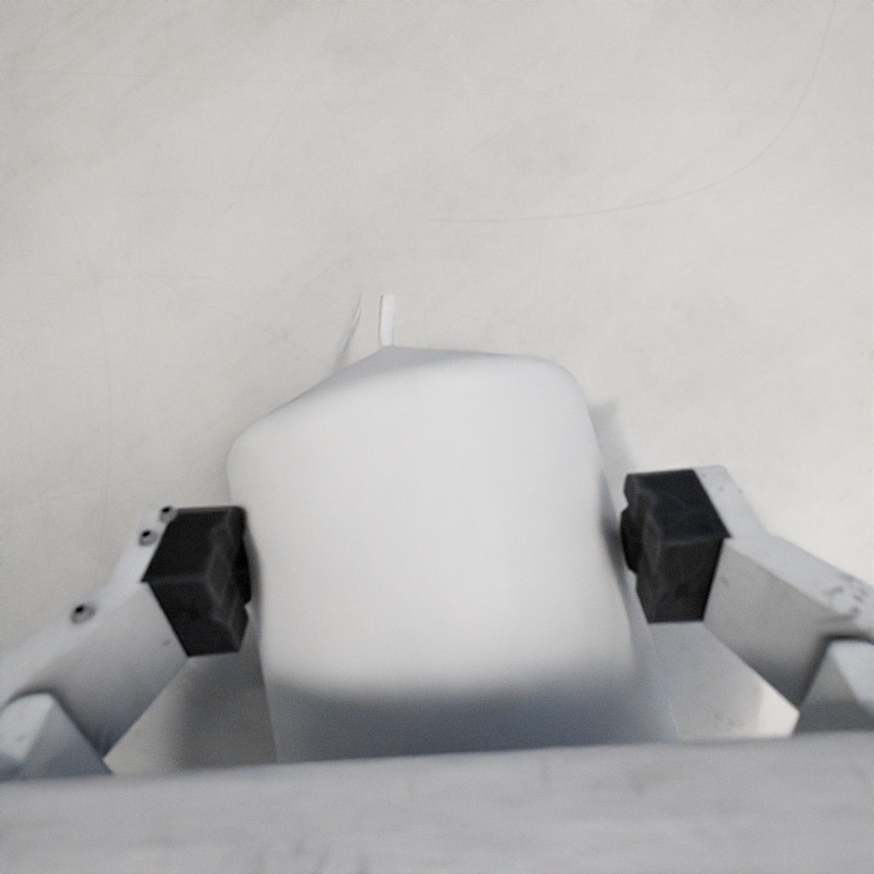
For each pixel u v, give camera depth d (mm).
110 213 176
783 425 150
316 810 50
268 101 177
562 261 162
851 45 164
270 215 172
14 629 160
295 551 90
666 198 162
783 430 150
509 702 81
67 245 176
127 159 179
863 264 154
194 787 53
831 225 157
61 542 162
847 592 71
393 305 126
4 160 183
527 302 161
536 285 161
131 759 152
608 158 165
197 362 167
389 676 83
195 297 170
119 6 187
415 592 83
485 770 52
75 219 177
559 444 95
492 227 165
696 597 88
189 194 175
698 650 144
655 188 163
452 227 166
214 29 183
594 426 154
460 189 168
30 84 186
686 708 142
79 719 79
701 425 152
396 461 87
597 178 165
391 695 82
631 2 172
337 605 86
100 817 51
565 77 170
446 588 83
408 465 86
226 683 153
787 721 140
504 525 86
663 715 95
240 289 169
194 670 154
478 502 86
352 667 85
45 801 53
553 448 94
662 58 168
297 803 51
